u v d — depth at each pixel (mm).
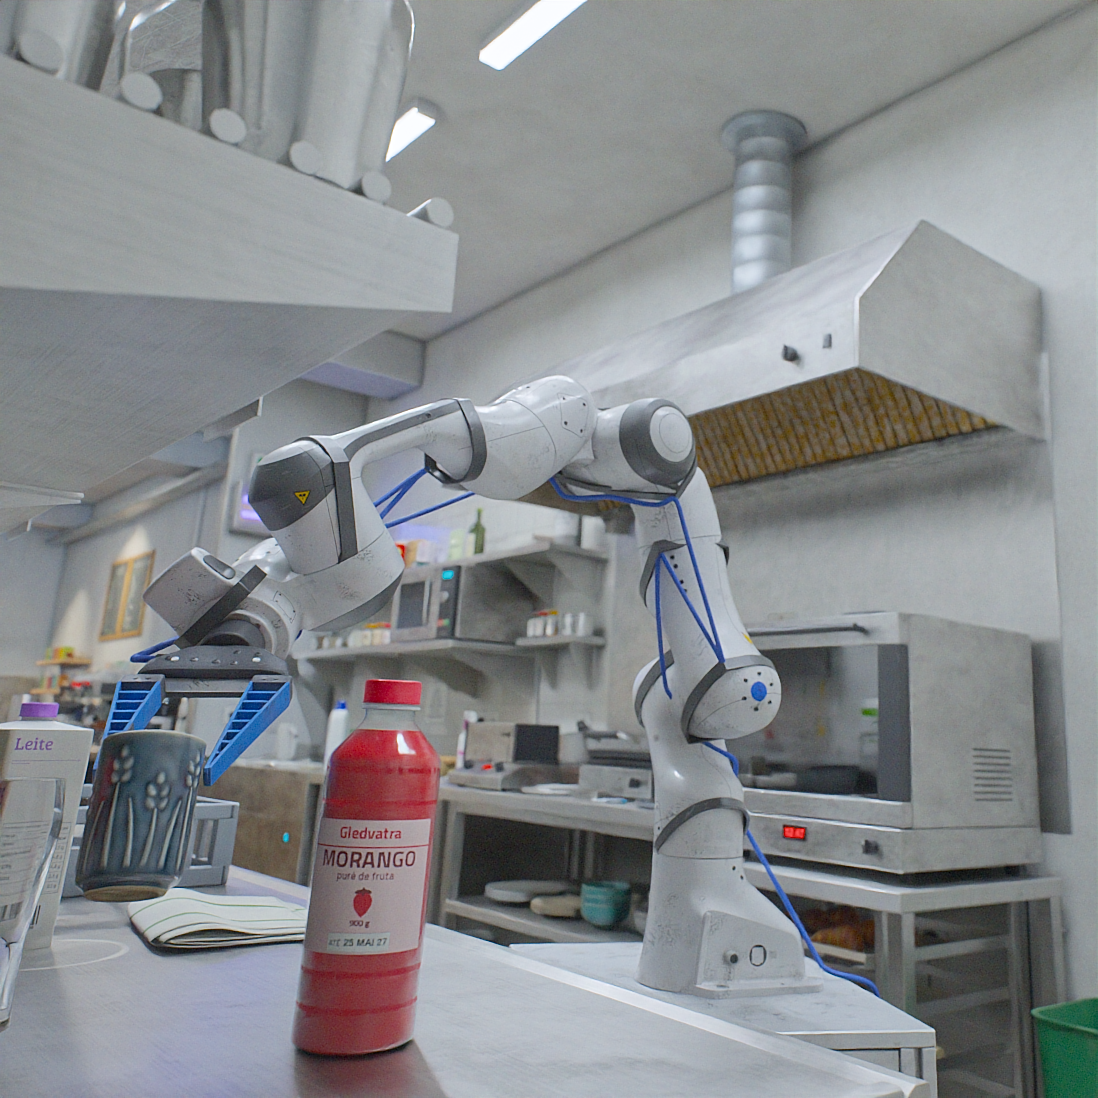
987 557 2915
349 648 5122
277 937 1032
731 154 3847
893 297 2469
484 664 4272
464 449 1134
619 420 1265
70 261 445
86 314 608
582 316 4695
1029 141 3085
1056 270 2934
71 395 762
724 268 4016
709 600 1309
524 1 3105
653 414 1248
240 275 491
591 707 4104
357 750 732
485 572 4315
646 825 2719
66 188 449
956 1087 2705
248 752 5507
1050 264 2951
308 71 561
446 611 4217
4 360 694
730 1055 715
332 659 5643
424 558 4985
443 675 4629
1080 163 2945
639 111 3611
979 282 2741
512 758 3776
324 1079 643
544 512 4616
